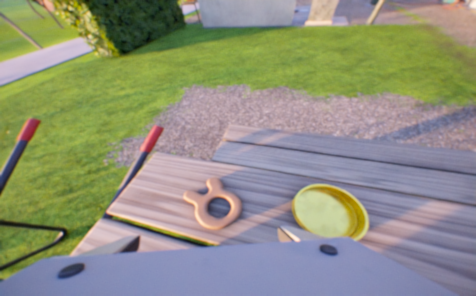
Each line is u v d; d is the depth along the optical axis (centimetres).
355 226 19.1
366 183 50.5
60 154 125.3
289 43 263.8
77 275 5.0
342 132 120.5
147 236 20.2
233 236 19.5
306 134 66.7
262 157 60.2
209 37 321.0
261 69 204.2
